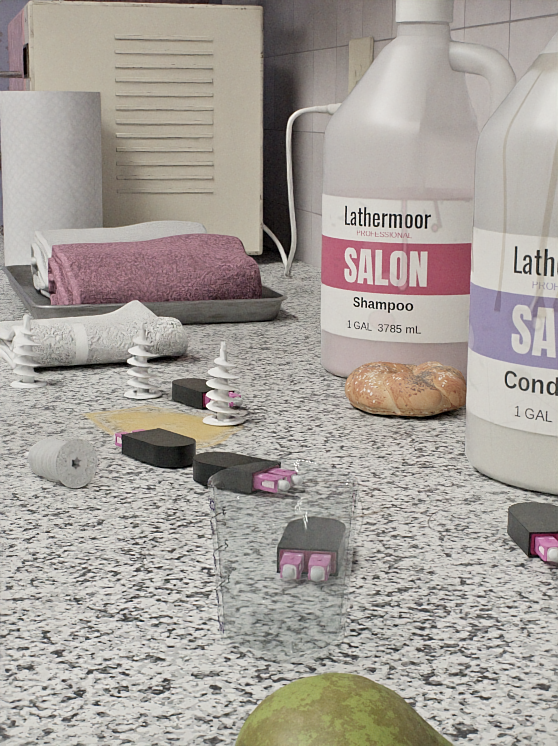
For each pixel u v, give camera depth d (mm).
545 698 497
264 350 1210
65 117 1644
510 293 753
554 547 637
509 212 747
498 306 762
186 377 1087
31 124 1641
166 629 561
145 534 686
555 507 689
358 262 1048
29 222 1665
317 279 1718
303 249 1912
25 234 1671
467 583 618
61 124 1644
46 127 1640
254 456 841
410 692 502
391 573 630
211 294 1357
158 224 1567
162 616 575
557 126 723
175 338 1139
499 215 755
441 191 1019
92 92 1667
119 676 514
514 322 753
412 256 1029
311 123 1845
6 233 1696
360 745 349
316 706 360
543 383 745
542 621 572
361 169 1034
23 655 533
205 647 542
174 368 1124
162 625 565
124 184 1799
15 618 572
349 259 1055
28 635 553
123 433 851
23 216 1667
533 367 747
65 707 487
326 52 1762
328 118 1766
